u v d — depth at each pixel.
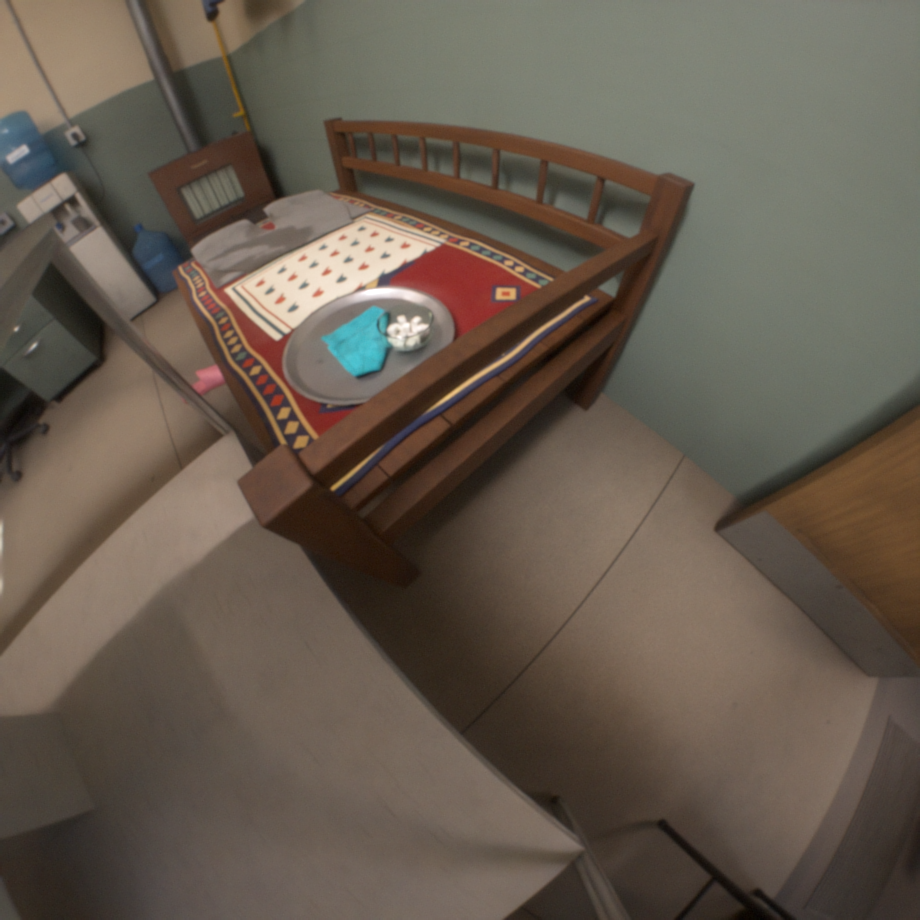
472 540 0.843
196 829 0.307
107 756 0.339
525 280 0.705
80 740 0.339
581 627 0.730
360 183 1.188
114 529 0.817
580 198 0.663
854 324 0.388
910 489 0.332
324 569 0.799
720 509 0.870
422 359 0.570
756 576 0.763
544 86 0.495
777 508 0.608
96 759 0.328
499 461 0.956
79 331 1.101
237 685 0.466
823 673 0.595
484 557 0.821
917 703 0.457
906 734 0.417
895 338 0.334
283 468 0.259
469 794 0.396
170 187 1.154
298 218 0.946
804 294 0.439
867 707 0.508
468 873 0.319
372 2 0.482
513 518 0.872
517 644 0.715
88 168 0.862
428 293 0.684
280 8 0.598
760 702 0.589
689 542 0.825
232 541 0.606
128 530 0.602
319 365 0.569
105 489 0.891
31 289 0.166
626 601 0.756
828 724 0.516
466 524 0.864
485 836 0.356
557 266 0.864
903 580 0.393
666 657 0.680
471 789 0.400
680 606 0.741
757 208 0.410
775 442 0.677
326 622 0.538
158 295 1.560
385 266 0.744
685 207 0.473
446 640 0.720
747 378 0.649
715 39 0.245
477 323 0.629
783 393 0.593
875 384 0.405
